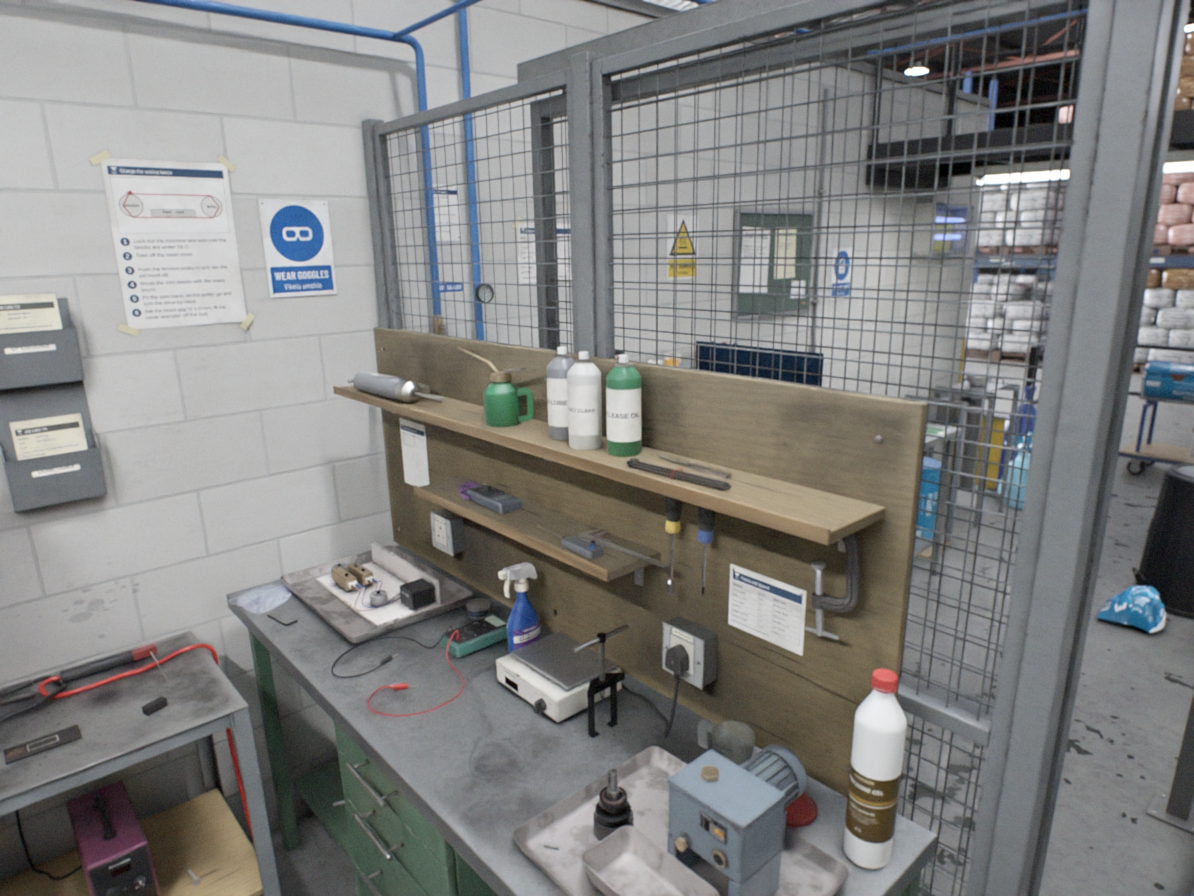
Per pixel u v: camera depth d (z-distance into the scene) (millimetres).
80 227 1831
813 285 3946
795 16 1163
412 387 1930
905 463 1085
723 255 3429
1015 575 1076
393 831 1582
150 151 1897
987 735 1152
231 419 2153
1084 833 2401
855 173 4012
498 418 1665
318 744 2532
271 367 2200
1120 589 4090
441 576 2201
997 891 1176
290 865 2342
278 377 2219
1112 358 936
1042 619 1049
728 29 1256
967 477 5189
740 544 1349
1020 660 1093
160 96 1889
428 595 2045
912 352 4818
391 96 2282
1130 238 895
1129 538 4789
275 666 2379
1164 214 10111
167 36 1873
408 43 2225
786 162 3606
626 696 1638
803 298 3886
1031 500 1040
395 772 1418
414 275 2445
